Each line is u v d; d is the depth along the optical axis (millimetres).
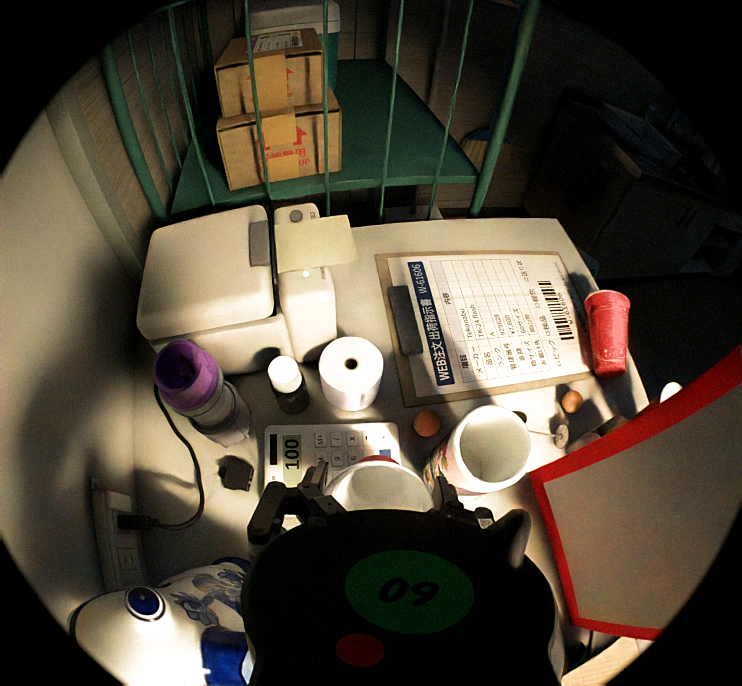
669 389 350
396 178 583
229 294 322
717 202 999
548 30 806
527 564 63
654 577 183
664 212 1102
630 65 863
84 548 225
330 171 578
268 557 61
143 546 338
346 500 311
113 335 387
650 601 181
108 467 320
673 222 1168
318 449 392
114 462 336
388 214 1606
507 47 916
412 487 295
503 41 891
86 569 213
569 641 295
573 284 533
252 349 392
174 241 352
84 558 218
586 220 1299
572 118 1136
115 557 244
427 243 552
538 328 489
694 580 135
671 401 180
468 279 519
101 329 357
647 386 1404
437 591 56
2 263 170
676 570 159
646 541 202
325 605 51
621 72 920
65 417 258
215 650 157
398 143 635
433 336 474
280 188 558
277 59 384
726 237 1502
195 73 806
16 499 155
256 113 405
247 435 392
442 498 232
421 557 66
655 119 1138
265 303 330
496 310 498
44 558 161
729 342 1584
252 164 522
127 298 437
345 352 399
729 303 1767
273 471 376
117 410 371
